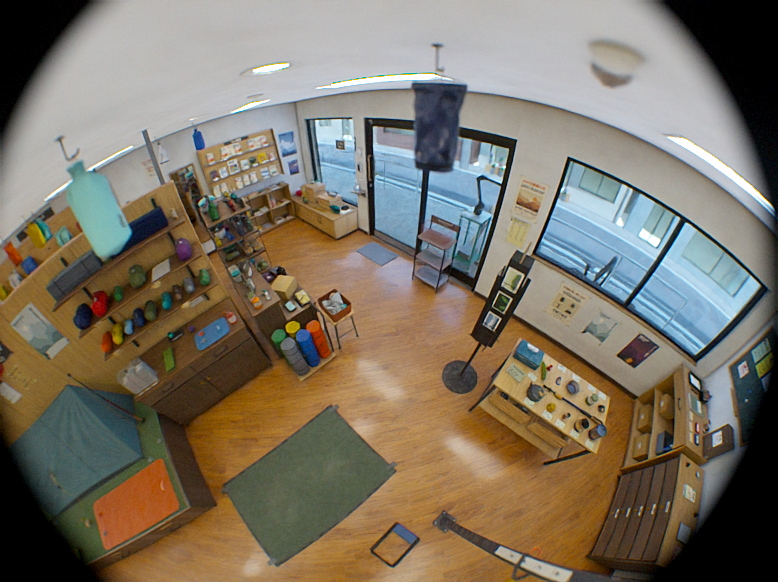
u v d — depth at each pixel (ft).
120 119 1.352
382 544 3.864
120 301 3.650
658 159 2.777
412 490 4.980
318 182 14.707
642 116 1.307
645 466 3.057
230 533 3.624
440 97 1.747
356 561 3.492
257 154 12.210
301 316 7.942
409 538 3.951
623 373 5.826
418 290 10.673
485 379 7.375
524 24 0.647
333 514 4.475
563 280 6.780
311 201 14.945
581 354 7.226
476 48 1.318
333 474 5.336
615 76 0.677
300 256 12.822
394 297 10.389
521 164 6.024
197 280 5.598
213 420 6.199
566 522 3.371
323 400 7.060
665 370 4.255
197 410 5.909
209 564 2.698
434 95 1.767
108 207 1.277
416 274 10.989
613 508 2.903
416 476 5.273
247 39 0.896
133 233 3.451
